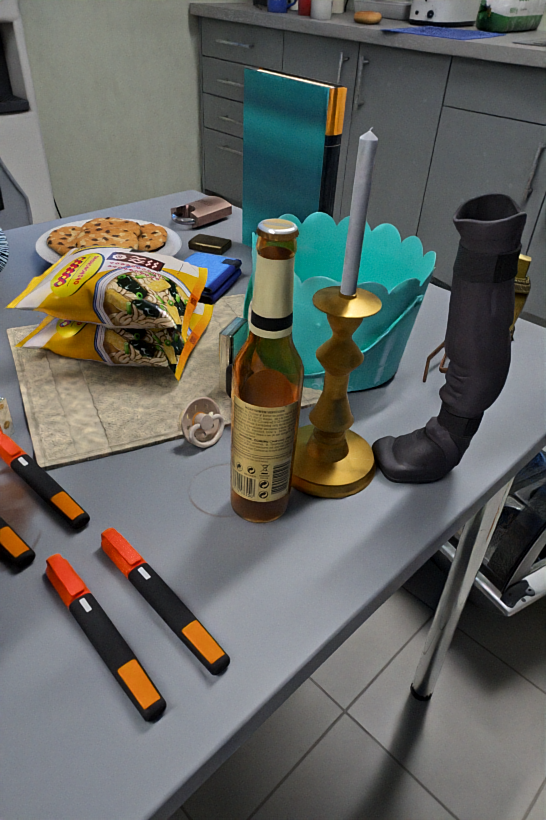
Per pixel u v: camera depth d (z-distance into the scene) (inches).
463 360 17.71
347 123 91.41
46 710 13.81
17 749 13.14
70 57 93.53
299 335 22.94
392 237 26.40
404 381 25.47
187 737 13.47
